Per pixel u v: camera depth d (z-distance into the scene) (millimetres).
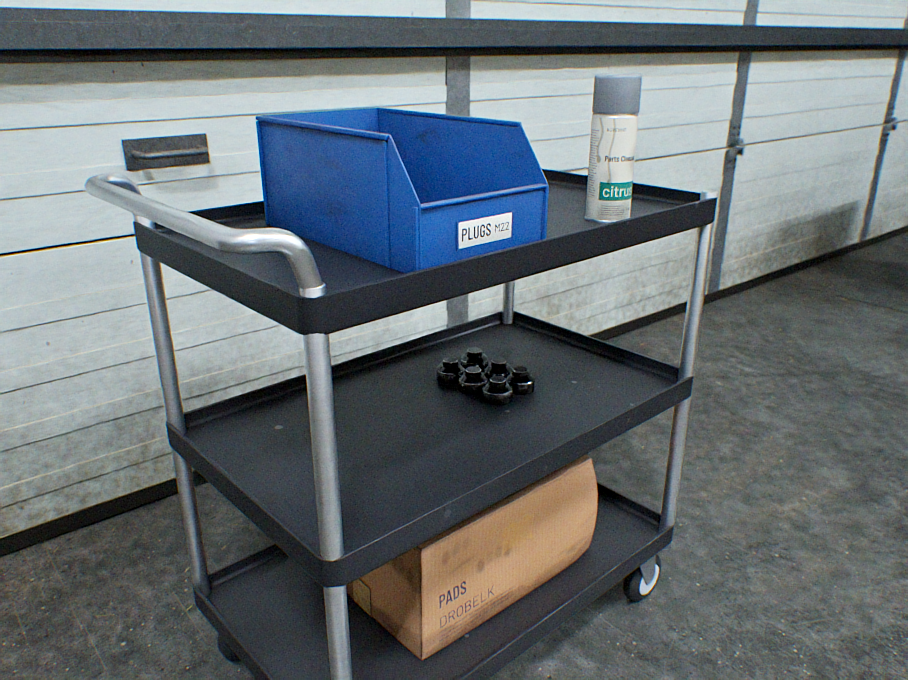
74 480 1587
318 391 726
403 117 1085
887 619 1372
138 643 1319
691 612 1389
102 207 1468
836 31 3025
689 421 2089
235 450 1060
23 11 1287
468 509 931
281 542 872
